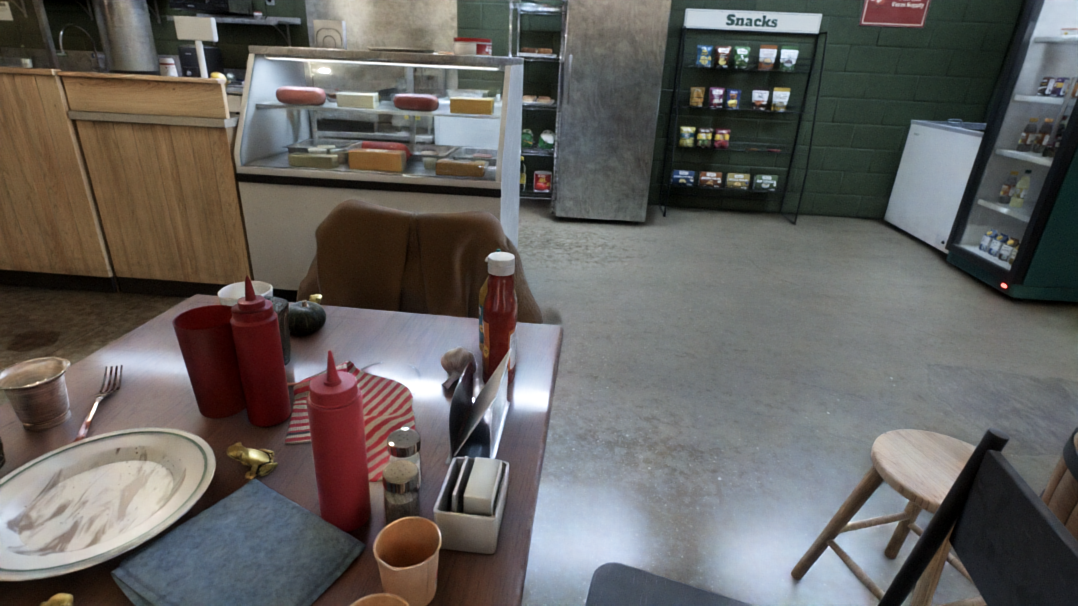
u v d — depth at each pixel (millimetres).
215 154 2636
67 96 2591
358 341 1006
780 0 4561
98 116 2594
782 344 2737
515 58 2727
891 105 4785
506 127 2587
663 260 3822
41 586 533
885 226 4920
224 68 5146
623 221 4706
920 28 4552
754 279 3556
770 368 2514
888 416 2202
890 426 2140
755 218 4986
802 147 4975
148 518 595
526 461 727
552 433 2012
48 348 2409
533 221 4588
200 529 592
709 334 2804
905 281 3640
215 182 2689
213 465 667
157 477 666
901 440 1309
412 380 894
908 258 4096
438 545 520
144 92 2554
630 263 3737
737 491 1778
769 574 1492
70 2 5040
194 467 666
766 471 1872
